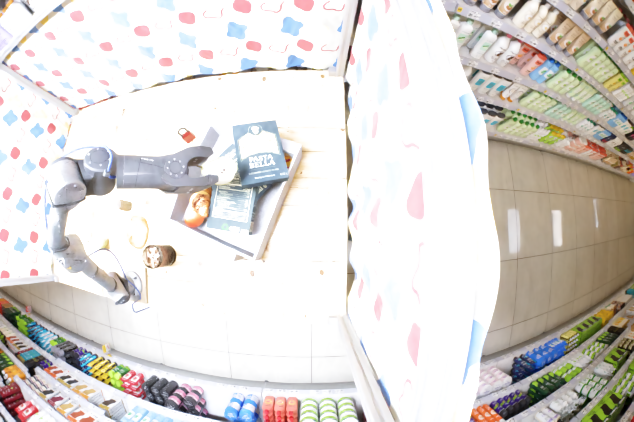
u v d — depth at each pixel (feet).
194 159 1.460
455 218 0.463
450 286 0.448
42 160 2.117
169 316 4.771
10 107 1.229
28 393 1.361
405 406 0.807
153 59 2.172
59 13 0.877
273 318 2.417
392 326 1.138
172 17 1.637
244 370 4.681
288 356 4.748
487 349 4.784
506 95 3.604
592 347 2.942
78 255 1.121
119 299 1.951
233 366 4.685
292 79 2.716
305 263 2.487
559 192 5.312
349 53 3.528
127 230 2.479
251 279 2.458
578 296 4.938
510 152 5.381
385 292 1.277
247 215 2.122
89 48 1.594
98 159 0.937
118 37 1.649
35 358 2.499
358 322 1.911
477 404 3.071
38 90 1.663
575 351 3.179
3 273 1.309
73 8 0.935
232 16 1.819
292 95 2.690
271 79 2.713
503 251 5.074
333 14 1.849
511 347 4.688
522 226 5.157
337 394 4.076
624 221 5.338
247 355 4.727
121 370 3.708
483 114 4.139
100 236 2.459
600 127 3.256
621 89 1.658
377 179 1.509
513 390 3.082
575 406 1.770
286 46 2.334
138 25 1.585
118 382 3.451
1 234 1.339
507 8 1.669
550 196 5.284
